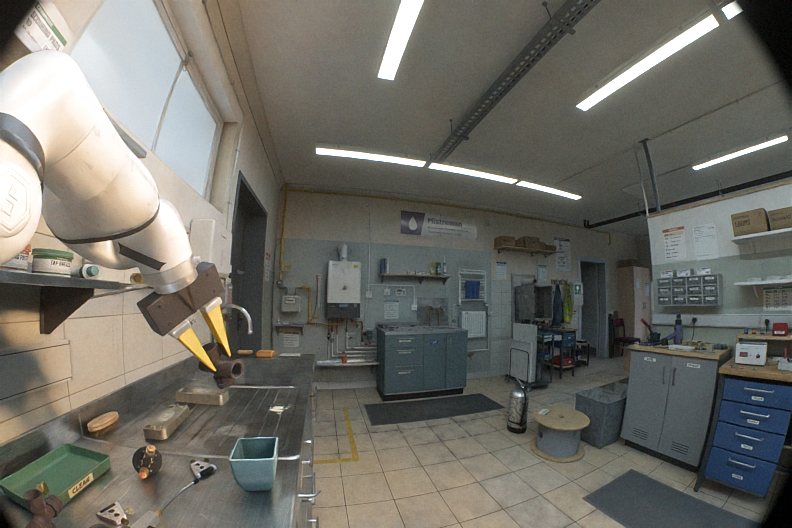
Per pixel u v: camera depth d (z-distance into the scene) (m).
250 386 1.040
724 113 1.116
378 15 1.130
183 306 0.335
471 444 2.039
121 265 0.262
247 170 1.953
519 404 2.171
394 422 2.491
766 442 0.540
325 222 3.568
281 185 3.374
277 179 3.136
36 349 0.319
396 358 3.055
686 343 1.511
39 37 0.137
